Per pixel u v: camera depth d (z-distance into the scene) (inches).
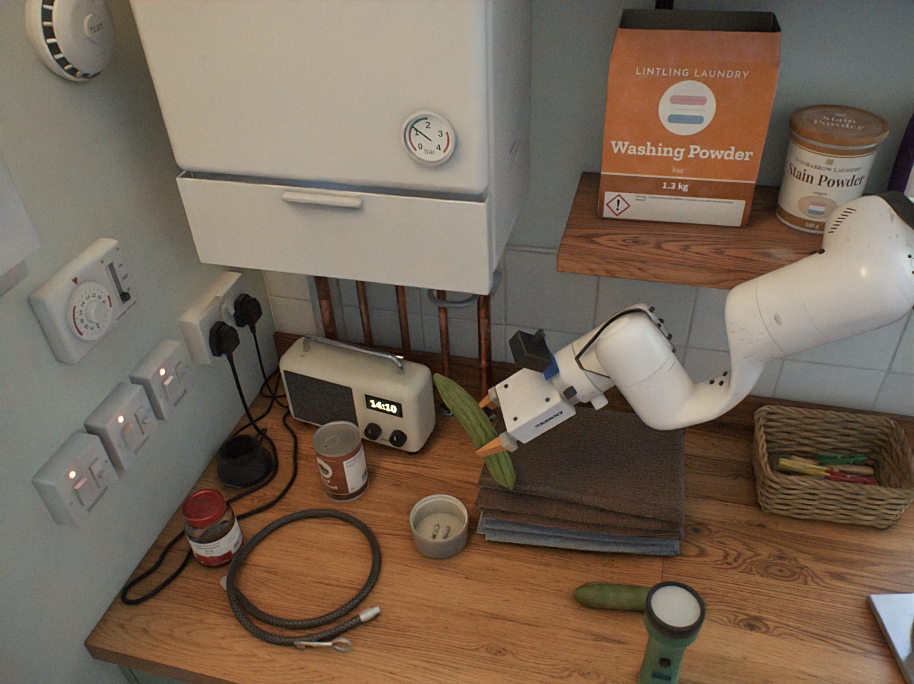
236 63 32.09
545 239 46.65
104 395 39.49
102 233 37.81
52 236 34.63
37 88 32.70
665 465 44.16
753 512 45.32
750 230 37.09
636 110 34.80
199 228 38.25
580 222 38.37
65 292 34.29
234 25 31.06
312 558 43.93
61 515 36.51
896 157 36.30
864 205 27.47
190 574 43.35
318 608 41.28
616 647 38.80
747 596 40.83
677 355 49.14
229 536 42.70
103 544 40.89
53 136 33.92
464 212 33.73
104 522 40.75
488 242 34.64
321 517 46.32
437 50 29.55
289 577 42.95
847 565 42.11
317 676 38.17
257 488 48.15
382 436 49.41
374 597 41.70
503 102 33.97
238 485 48.10
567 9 38.13
